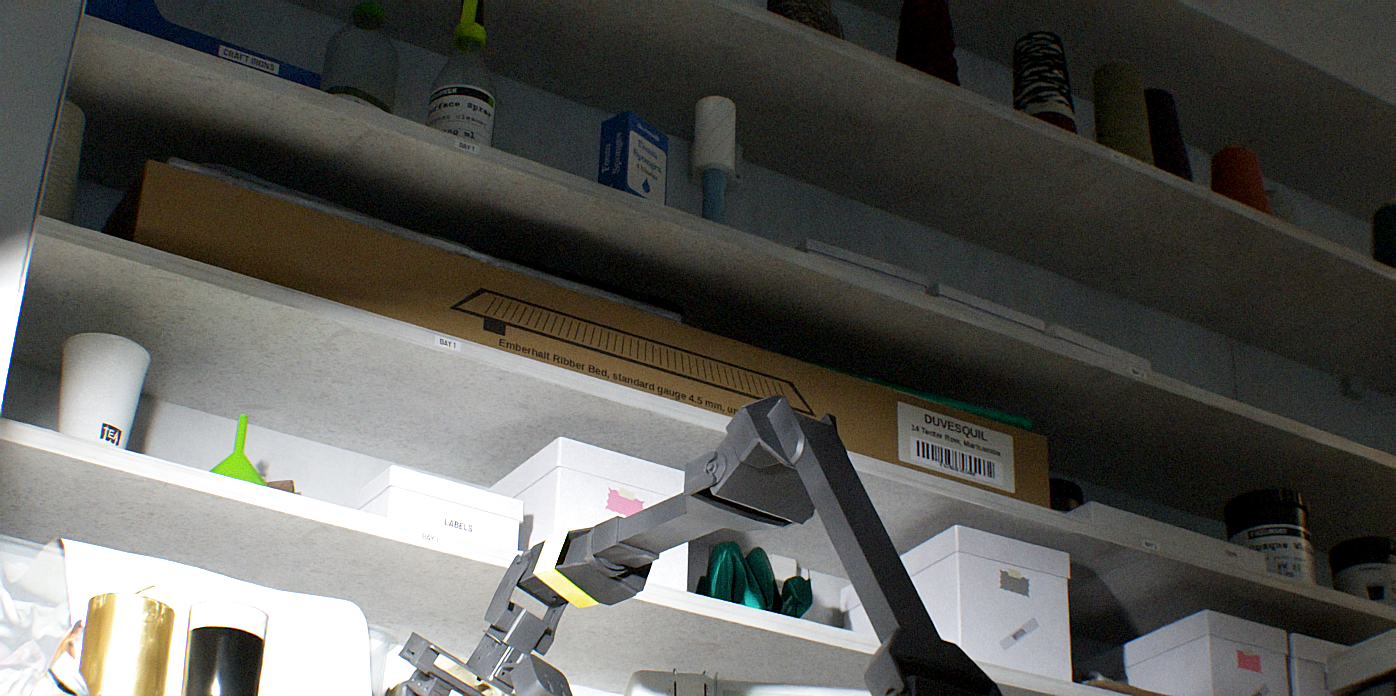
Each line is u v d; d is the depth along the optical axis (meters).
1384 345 3.342
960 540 2.480
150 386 2.272
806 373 2.456
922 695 1.329
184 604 1.847
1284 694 2.676
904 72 2.735
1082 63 3.292
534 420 2.319
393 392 2.267
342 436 2.370
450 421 2.327
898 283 2.608
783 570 2.638
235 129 2.262
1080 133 3.339
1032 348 2.662
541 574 1.781
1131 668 2.750
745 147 2.889
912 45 2.858
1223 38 3.216
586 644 2.311
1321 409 3.388
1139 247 3.093
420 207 2.399
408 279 2.216
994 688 1.398
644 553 1.723
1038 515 2.536
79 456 1.916
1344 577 2.922
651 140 2.505
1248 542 2.828
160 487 1.966
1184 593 2.737
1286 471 2.975
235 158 2.314
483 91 2.394
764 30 2.649
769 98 2.783
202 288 2.073
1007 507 2.514
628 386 2.312
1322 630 2.858
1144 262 3.132
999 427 2.587
